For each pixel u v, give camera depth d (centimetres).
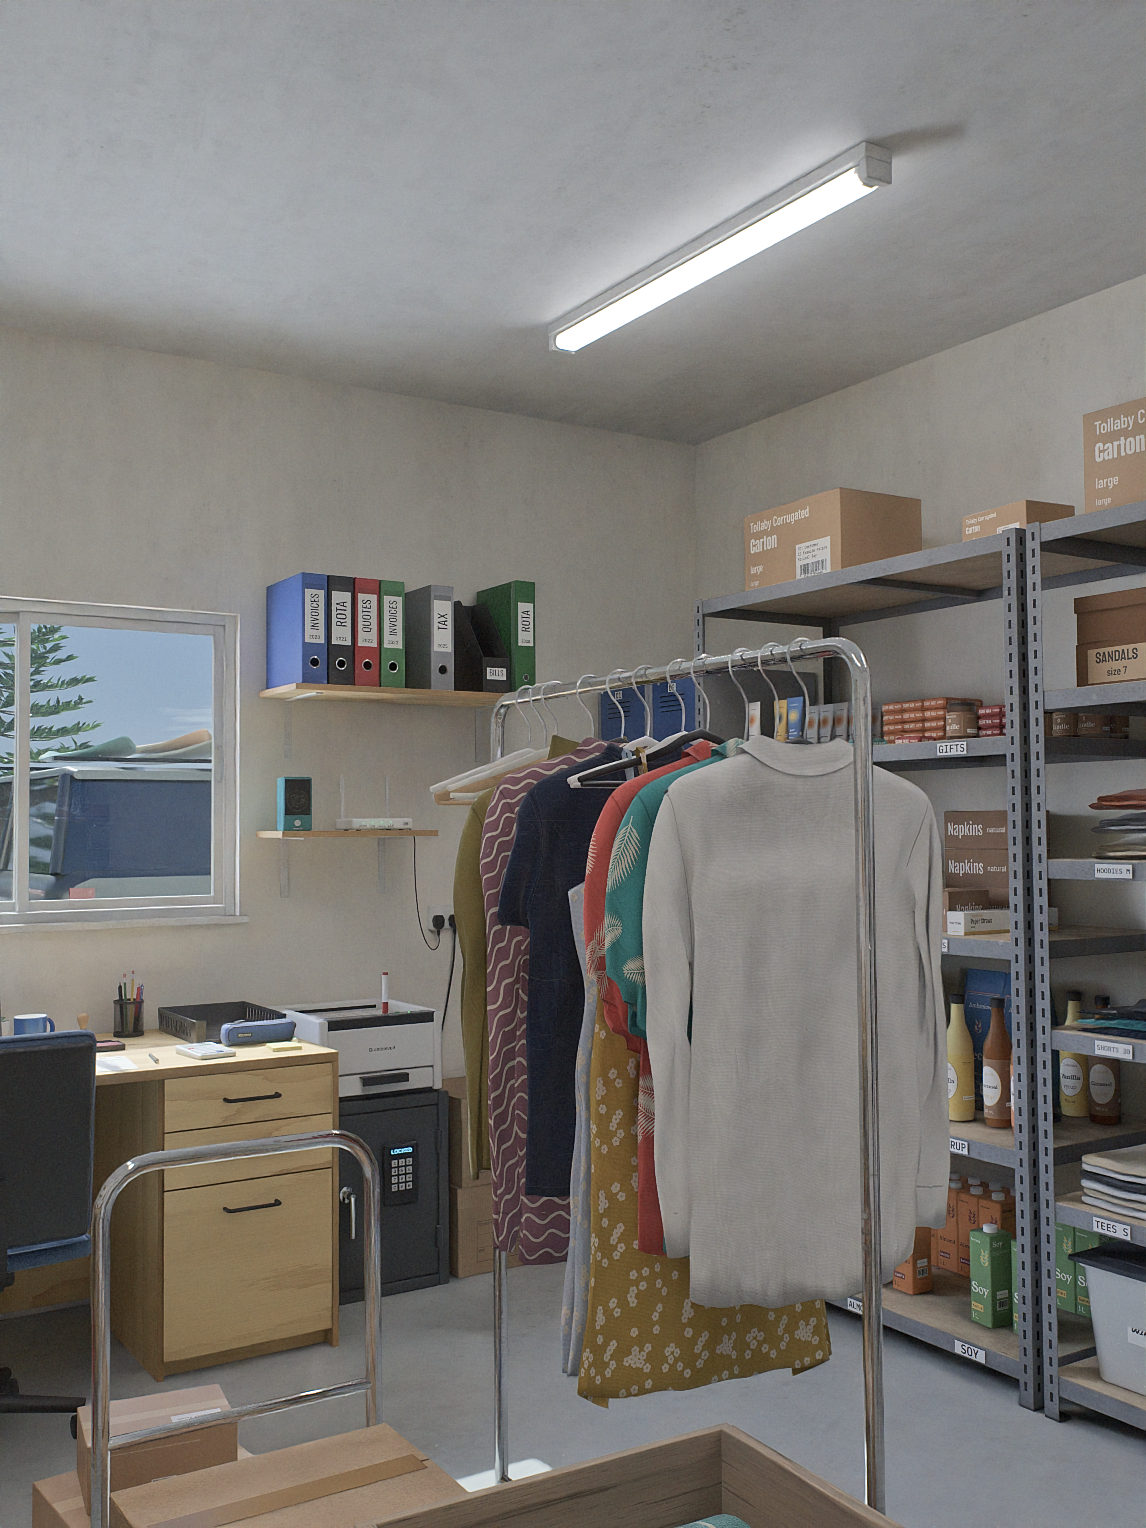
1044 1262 311.2
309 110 273.9
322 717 435.1
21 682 392.5
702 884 177.2
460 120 278.3
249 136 284.0
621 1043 196.1
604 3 239.1
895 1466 287.1
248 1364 344.7
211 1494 185.2
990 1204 369.3
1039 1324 315.2
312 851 431.6
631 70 260.4
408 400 455.3
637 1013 179.0
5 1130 278.6
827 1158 187.1
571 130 282.6
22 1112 280.4
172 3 238.1
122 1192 361.4
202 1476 190.5
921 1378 332.6
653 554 505.5
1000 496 397.3
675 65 258.8
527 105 272.7
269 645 423.3
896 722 399.4
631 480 501.6
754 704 420.1
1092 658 313.2
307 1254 352.8
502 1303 252.6
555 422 485.3
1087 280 362.9
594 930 181.7
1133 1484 278.5
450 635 427.1
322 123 279.0
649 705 458.0
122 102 270.4
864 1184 175.3
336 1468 192.4
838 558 386.6
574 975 208.3
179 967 408.4
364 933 439.8
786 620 441.1
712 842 179.3
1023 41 251.7
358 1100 392.6
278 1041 376.5
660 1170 173.8
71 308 376.8
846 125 281.5
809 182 301.7
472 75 261.7
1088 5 240.8
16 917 388.3
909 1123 192.7
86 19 242.6
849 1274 187.1
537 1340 359.2
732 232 324.7
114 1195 191.6
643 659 501.3
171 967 407.1
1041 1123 312.4
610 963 177.0
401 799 448.4
